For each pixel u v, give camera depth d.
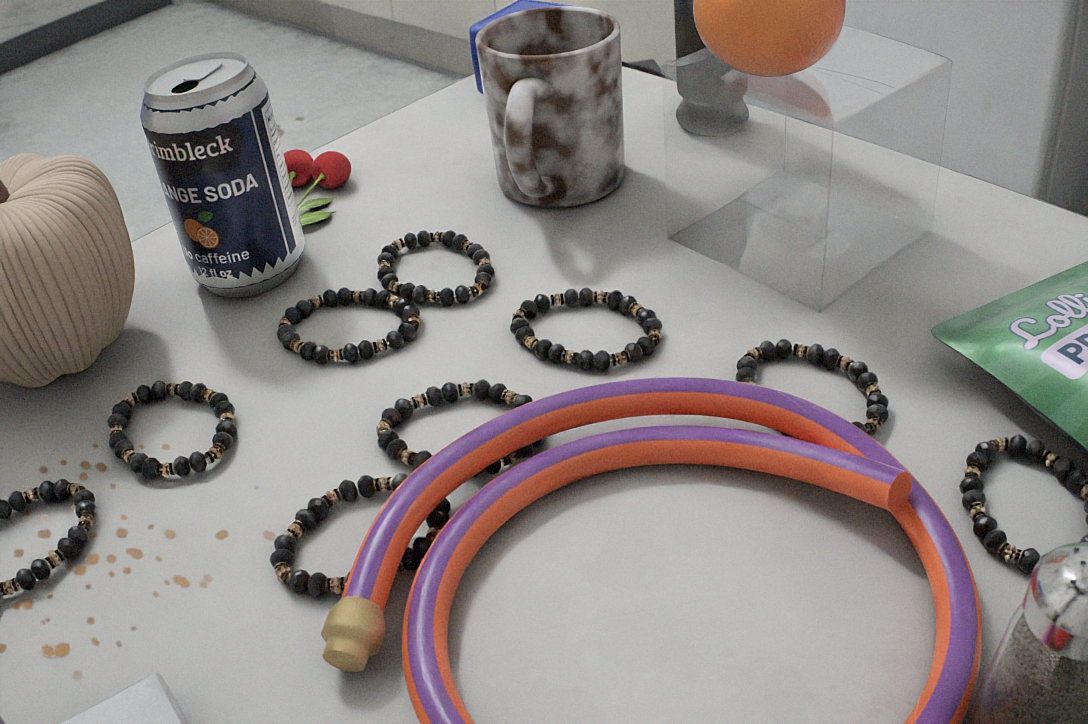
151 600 0.397
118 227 0.486
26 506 0.444
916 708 0.316
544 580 0.389
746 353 0.483
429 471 0.403
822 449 0.398
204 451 0.463
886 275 0.521
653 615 0.372
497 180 0.633
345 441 0.460
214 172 0.503
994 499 0.397
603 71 0.554
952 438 0.426
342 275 0.566
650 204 0.595
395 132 0.701
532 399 0.463
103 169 2.431
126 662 0.373
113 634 0.384
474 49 0.710
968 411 0.438
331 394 0.487
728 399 0.426
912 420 0.437
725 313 0.508
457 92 0.743
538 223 0.589
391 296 0.533
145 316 0.555
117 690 0.363
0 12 3.019
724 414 0.430
